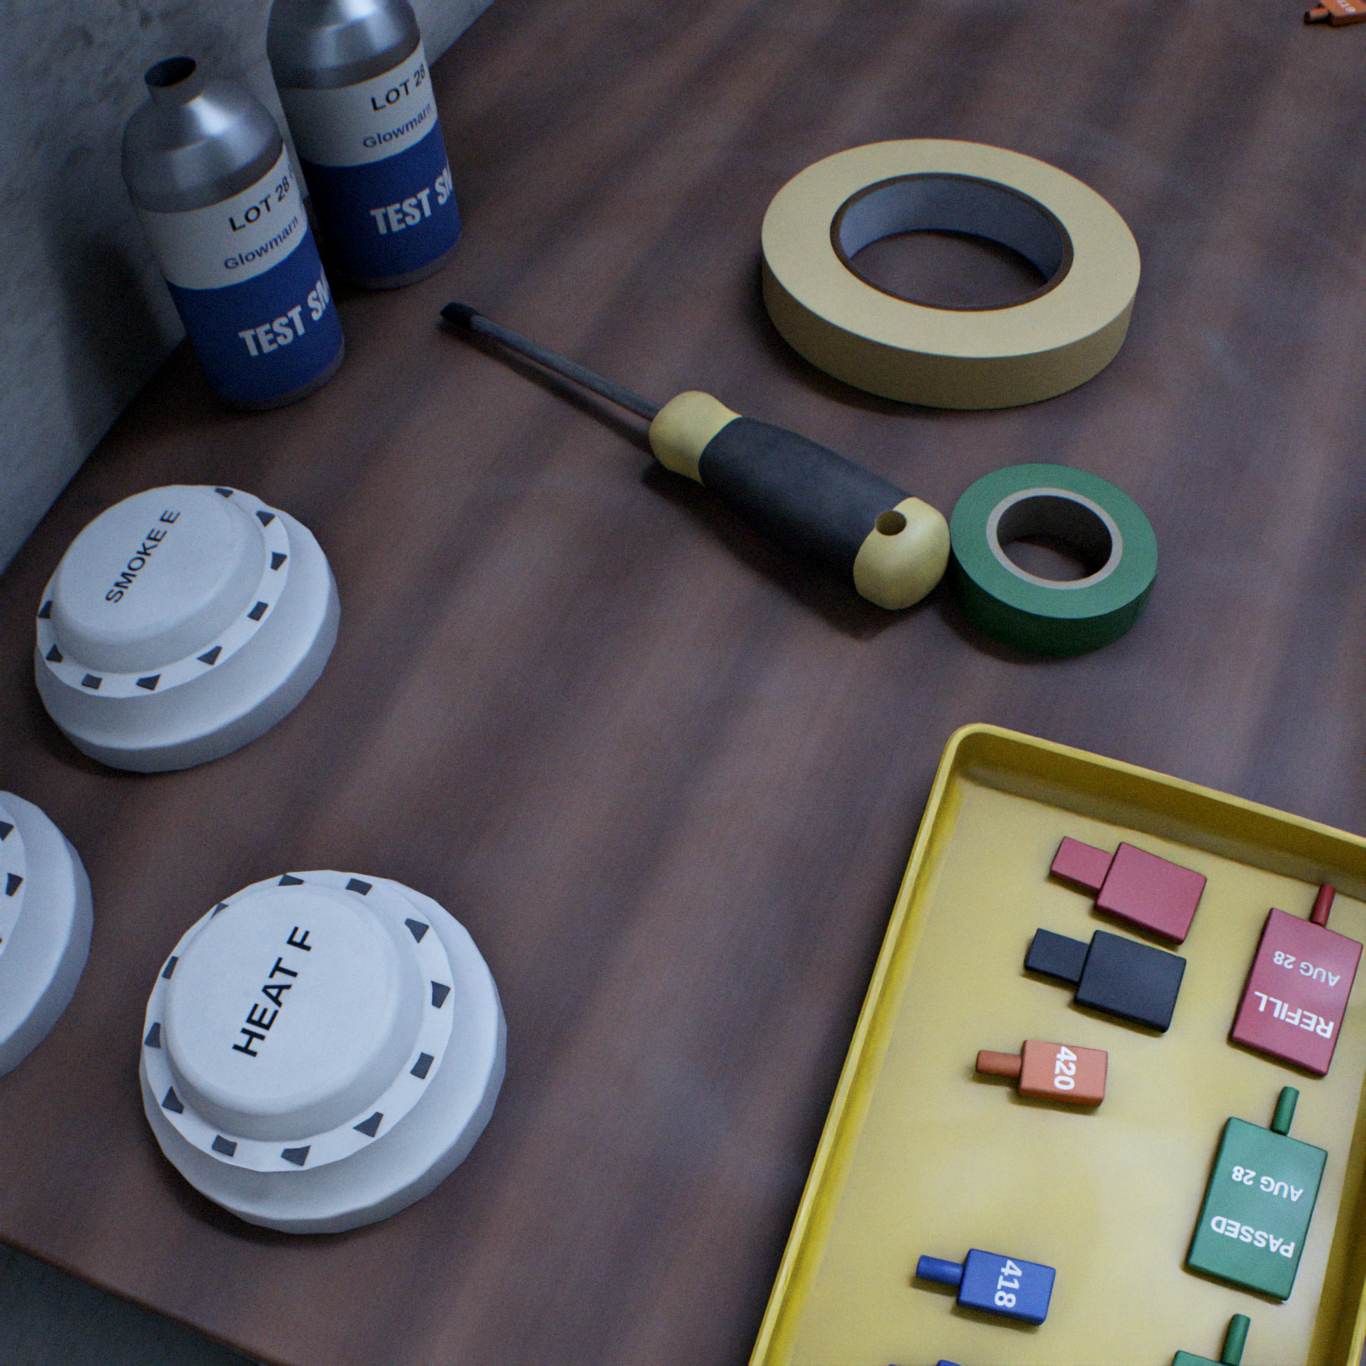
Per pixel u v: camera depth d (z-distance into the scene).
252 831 0.415
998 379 0.444
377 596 0.437
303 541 0.425
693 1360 0.374
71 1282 0.670
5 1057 0.388
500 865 0.411
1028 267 0.481
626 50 0.524
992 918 0.403
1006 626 0.423
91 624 0.386
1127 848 0.404
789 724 0.423
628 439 0.454
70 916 0.393
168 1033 0.352
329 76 0.382
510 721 0.424
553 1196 0.385
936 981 0.398
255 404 0.457
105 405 0.455
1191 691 0.428
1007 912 0.404
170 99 0.345
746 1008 0.399
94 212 0.399
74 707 0.405
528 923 0.406
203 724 0.408
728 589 0.437
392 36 0.380
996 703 0.426
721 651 0.430
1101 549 0.433
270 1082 0.348
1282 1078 0.392
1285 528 0.447
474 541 0.443
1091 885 0.402
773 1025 0.398
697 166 0.497
